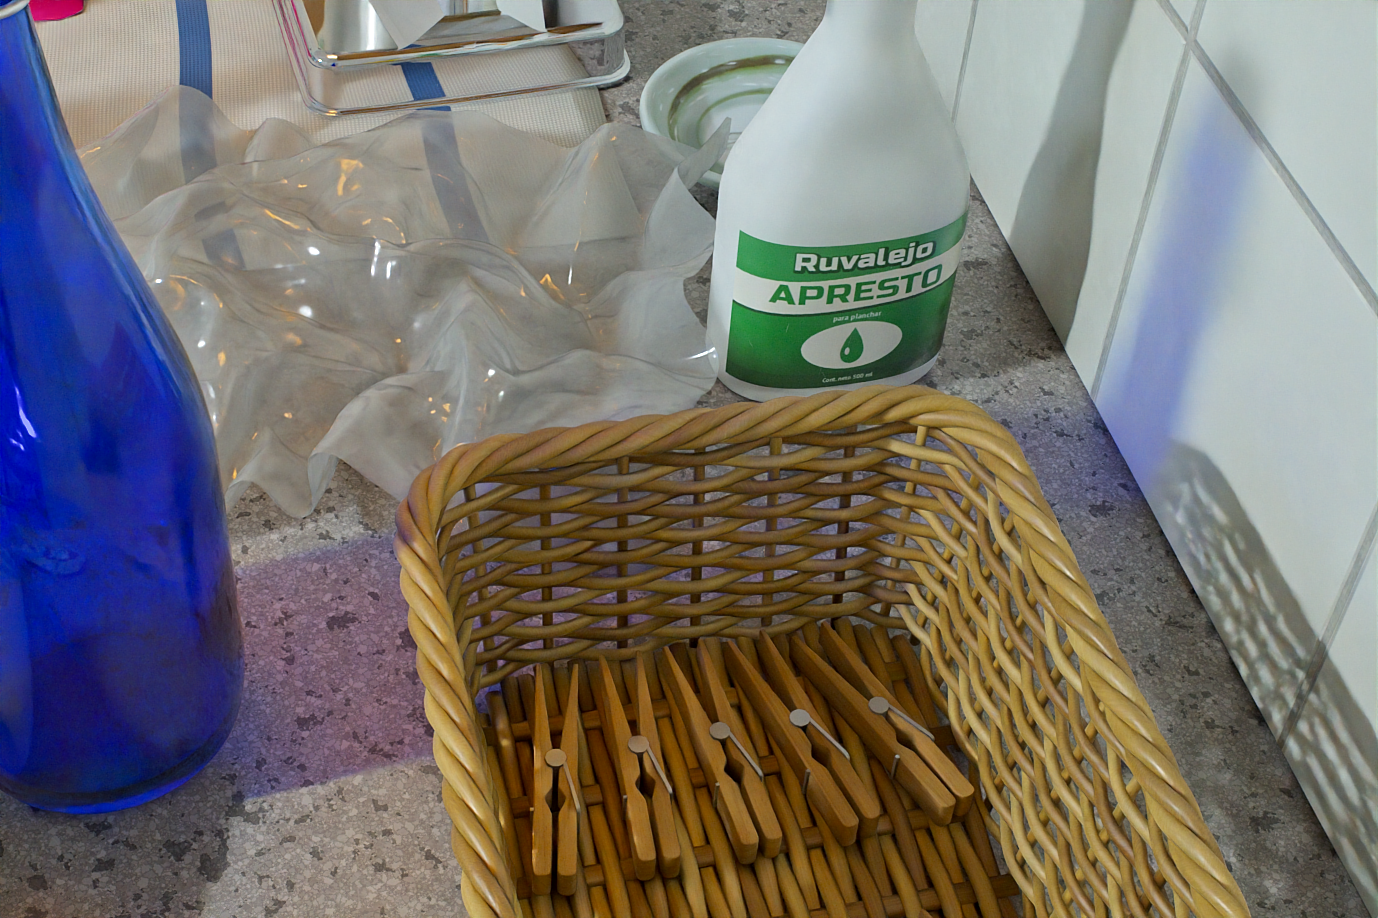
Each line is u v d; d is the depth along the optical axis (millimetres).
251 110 820
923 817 598
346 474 688
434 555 549
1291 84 569
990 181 793
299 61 832
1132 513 694
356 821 594
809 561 630
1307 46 559
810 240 665
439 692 516
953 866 588
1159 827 514
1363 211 543
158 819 591
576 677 611
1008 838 587
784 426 592
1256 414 613
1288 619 610
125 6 865
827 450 607
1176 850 501
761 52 833
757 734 616
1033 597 573
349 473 688
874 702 609
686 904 573
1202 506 655
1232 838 605
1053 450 713
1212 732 632
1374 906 583
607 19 830
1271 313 596
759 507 612
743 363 706
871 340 701
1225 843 604
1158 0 639
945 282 699
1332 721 593
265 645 636
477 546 593
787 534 618
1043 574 558
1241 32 592
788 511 613
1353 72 539
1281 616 614
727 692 625
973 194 808
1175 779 509
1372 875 582
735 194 669
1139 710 523
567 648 624
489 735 610
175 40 850
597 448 581
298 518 673
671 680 618
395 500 681
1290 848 604
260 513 674
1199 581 664
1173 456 670
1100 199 699
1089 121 700
